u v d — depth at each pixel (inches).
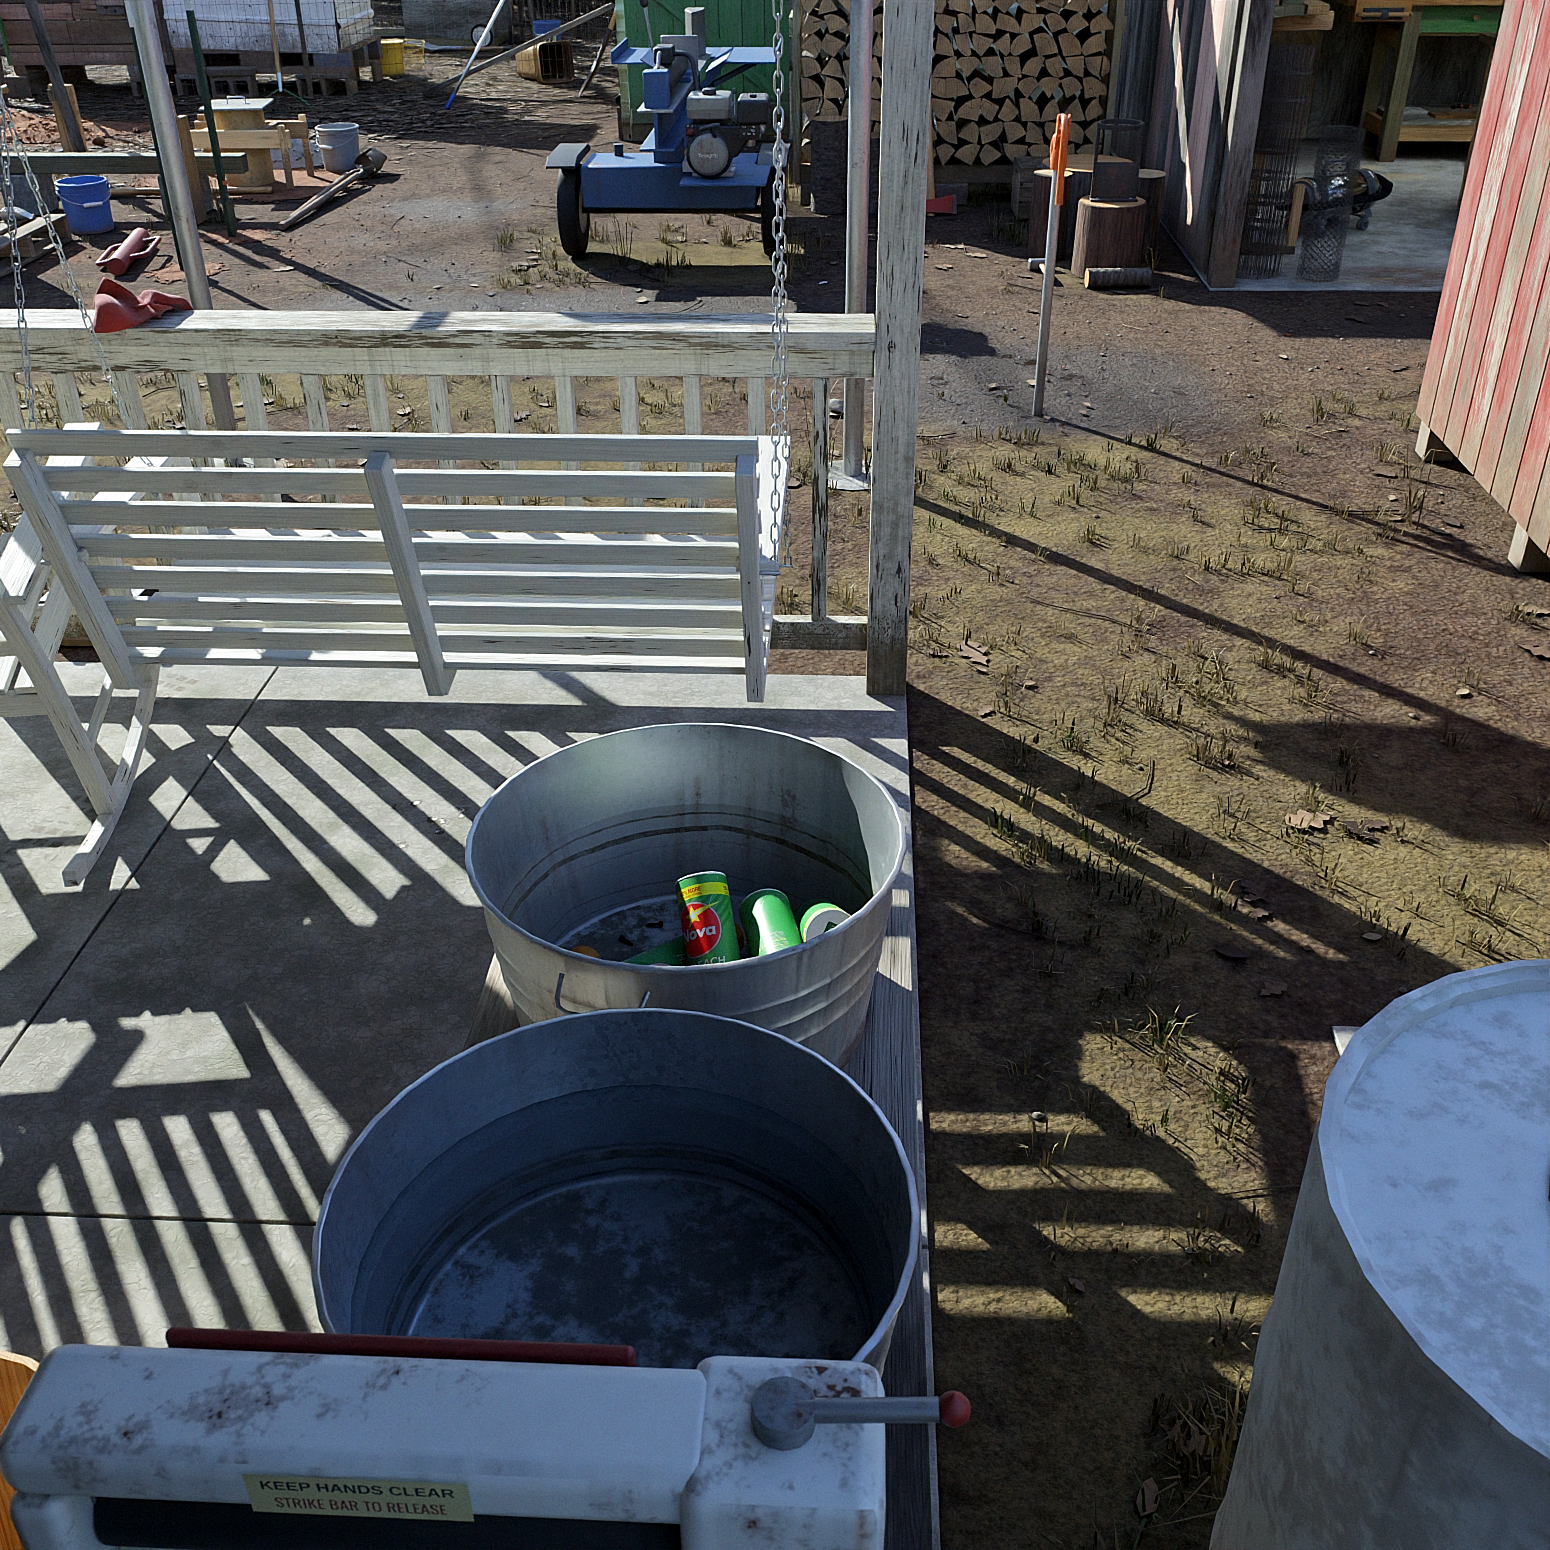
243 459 192.51
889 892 69.97
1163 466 188.08
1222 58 249.21
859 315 125.16
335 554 102.57
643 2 255.11
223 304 256.49
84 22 444.27
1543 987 51.11
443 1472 29.17
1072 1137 92.78
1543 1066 48.14
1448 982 50.29
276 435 95.31
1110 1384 78.17
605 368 125.64
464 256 282.47
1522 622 151.12
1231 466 188.00
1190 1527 71.62
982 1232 86.73
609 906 83.31
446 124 406.38
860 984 70.90
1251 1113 94.43
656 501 180.21
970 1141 92.70
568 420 128.23
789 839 81.72
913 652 146.91
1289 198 260.89
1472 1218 42.96
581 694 139.80
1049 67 301.43
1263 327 238.60
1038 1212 87.82
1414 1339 38.55
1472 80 363.42
